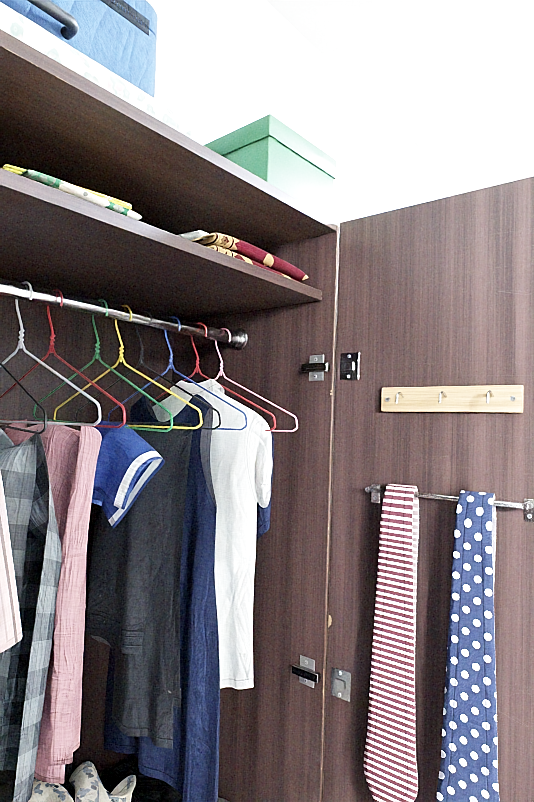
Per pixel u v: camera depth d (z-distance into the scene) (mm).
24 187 580
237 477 939
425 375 873
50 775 747
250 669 908
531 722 747
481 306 825
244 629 920
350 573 933
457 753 762
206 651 884
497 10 1582
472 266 838
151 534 884
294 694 990
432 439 859
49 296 806
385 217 936
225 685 943
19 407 995
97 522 982
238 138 902
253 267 862
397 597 832
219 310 1128
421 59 1800
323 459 982
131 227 685
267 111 1575
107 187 845
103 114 646
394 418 901
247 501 934
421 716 841
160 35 1276
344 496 950
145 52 766
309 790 956
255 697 1048
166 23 1290
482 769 741
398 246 917
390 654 832
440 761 819
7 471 623
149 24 773
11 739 689
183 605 948
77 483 729
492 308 815
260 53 1553
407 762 806
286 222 962
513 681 764
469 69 1841
